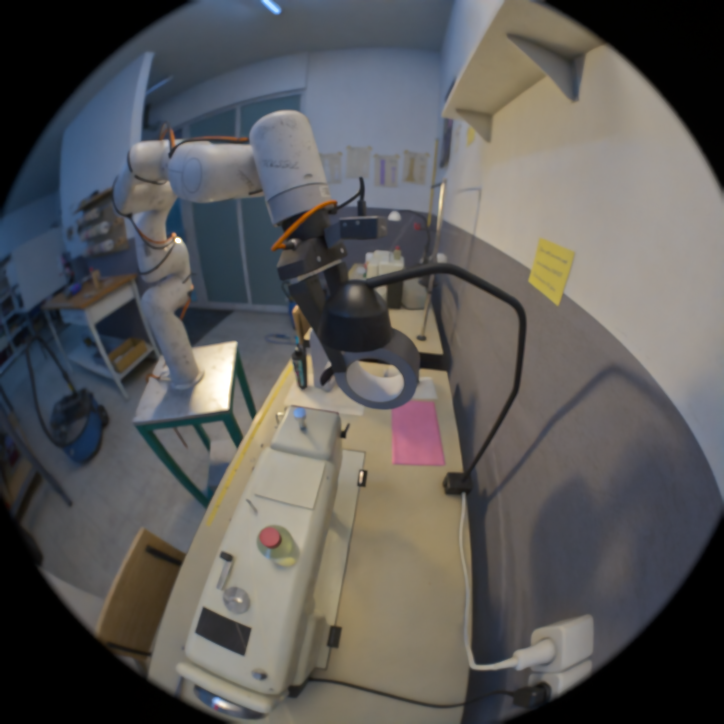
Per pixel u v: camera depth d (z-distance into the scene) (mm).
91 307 1115
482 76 294
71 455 794
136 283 1539
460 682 151
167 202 399
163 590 267
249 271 2636
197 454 1283
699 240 65
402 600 309
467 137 795
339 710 111
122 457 1116
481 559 404
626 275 180
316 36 962
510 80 272
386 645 235
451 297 1096
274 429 622
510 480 399
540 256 376
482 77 298
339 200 2110
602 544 143
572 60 110
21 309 1308
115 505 841
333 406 704
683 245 88
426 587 328
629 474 146
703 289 73
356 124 1683
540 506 287
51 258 1577
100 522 707
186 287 608
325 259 271
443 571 352
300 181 223
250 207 2223
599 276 229
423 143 1719
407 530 427
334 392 752
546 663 74
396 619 278
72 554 420
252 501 267
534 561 246
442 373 852
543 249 364
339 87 1469
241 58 1088
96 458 1030
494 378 562
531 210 395
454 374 929
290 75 1369
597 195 204
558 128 241
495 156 543
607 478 177
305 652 154
